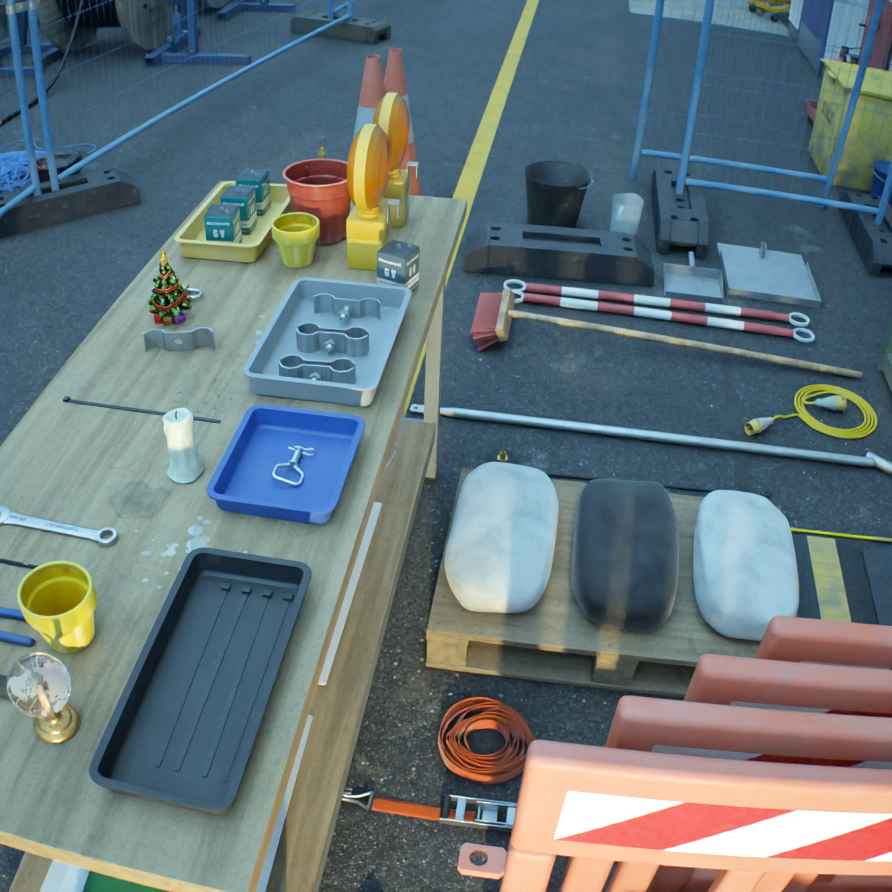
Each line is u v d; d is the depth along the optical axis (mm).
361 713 1944
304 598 1291
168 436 1422
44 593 1191
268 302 1907
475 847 1172
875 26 3817
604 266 3781
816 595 2450
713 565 2240
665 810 997
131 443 1536
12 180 4457
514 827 1073
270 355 1740
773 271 4009
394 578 2220
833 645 1120
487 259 3807
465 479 2488
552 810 1025
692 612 2263
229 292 1935
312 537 1386
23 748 1061
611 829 1037
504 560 2235
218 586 1294
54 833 974
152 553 1341
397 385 1696
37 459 1492
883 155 4740
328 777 1786
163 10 6405
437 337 2513
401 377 1716
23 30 6491
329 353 1761
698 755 1047
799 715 1018
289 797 1714
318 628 1250
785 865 1056
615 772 964
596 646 2172
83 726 1097
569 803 1010
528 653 2306
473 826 1922
